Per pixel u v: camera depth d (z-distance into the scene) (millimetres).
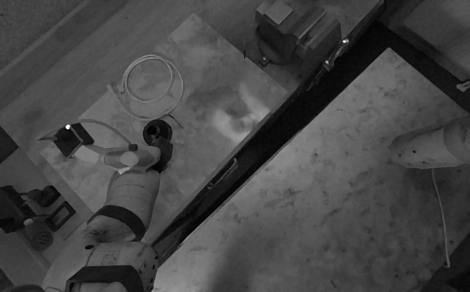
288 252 492
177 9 646
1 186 707
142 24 639
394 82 563
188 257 493
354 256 488
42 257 654
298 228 501
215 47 619
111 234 266
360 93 559
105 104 592
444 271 1320
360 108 551
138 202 290
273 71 605
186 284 483
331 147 534
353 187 516
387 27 1631
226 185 1434
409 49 1595
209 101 589
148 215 295
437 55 1529
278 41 557
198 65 609
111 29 637
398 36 1615
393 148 521
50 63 608
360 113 549
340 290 476
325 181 519
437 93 555
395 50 1595
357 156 529
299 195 514
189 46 621
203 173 554
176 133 574
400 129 540
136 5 651
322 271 483
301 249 492
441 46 1383
